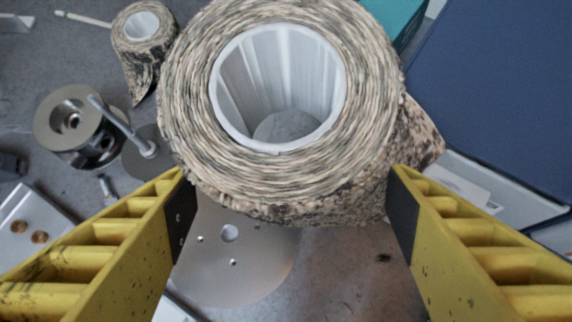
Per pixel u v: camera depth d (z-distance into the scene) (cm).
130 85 47.6
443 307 8.8
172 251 11.2
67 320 6.1
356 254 38.1
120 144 45.0
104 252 8.2
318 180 10.6
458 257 8.0
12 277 7.3
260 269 37.1
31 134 47.4
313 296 37.1
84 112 42.0
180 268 37.9
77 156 40.7
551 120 20.5
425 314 35.5
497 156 20.1
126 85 48.5
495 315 6.5
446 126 21.0
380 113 10.8
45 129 40.5
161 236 10.4
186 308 37.4
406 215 11.3
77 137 39.7
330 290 37.1
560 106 20.7
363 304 36.4
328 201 10.6
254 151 11.4
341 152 10.6
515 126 20.5
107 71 49.6
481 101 21.3
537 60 21.8
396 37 39.1
